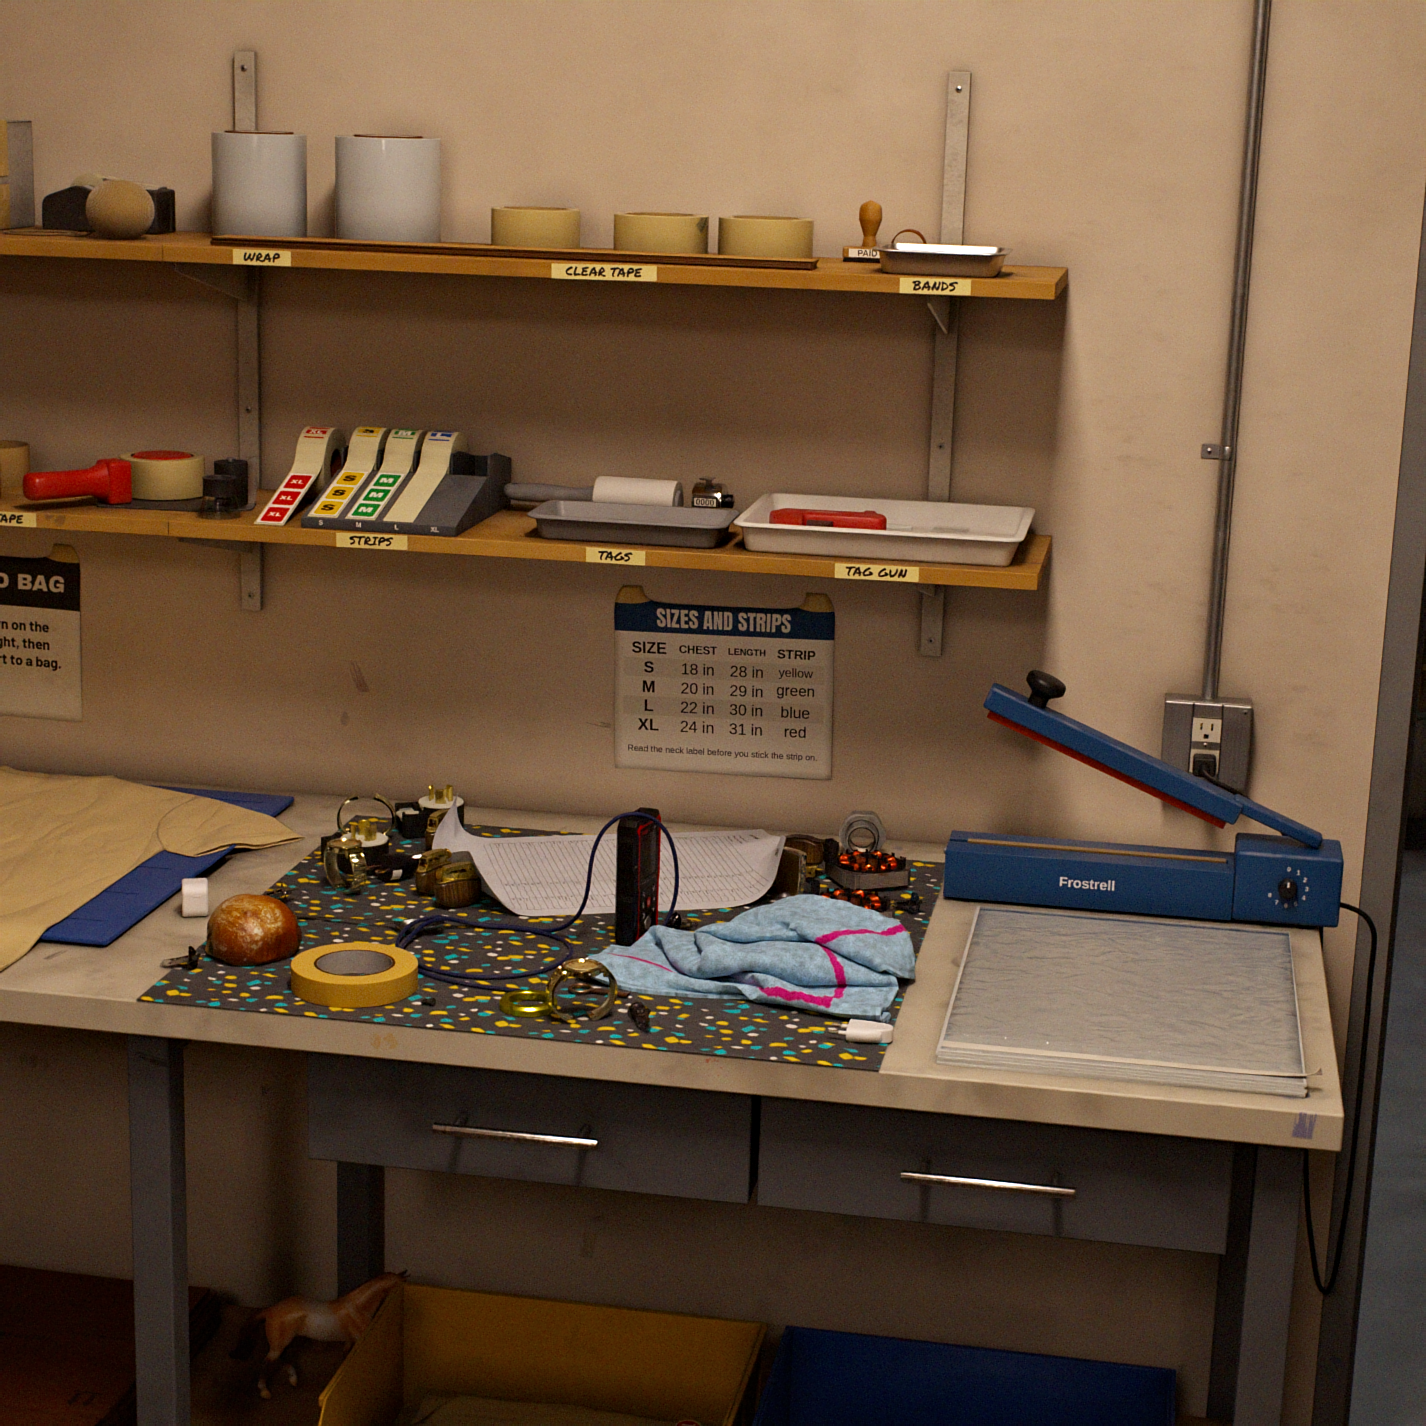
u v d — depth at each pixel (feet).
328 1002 8.575
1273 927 9.713
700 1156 8.496
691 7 10.111
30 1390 10.280
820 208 10.196
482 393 10.618
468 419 10.654
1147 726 10.424
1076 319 10.111
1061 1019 8.547
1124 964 9.109
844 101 10.085
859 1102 8.210
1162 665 10.357
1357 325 9.922
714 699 10.729
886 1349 10.141
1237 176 9.879
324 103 10.465
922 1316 11.190
